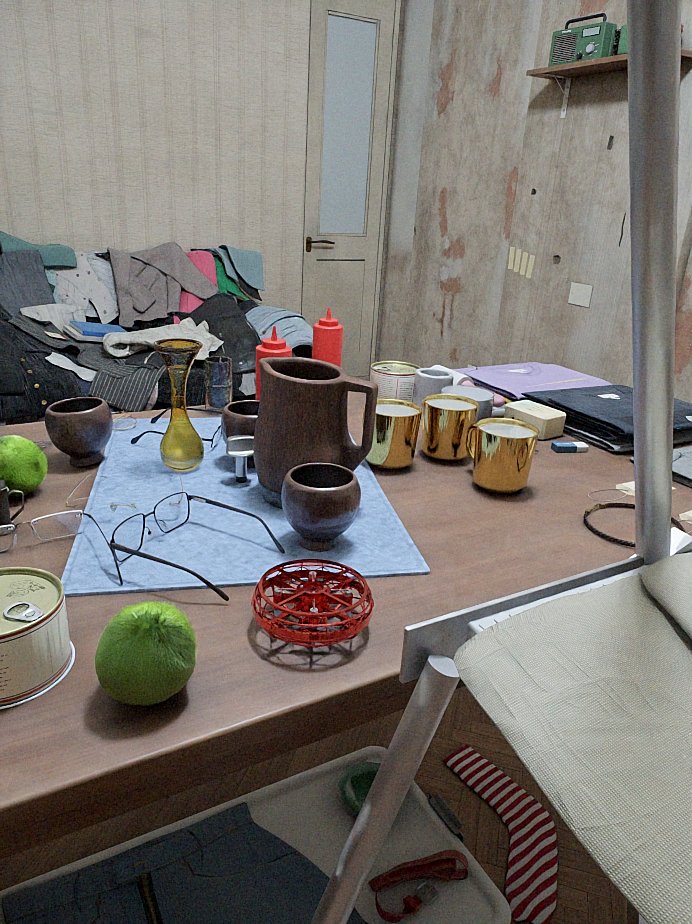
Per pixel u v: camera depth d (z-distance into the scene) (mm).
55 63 2824
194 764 510
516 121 2968
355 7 3457
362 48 3563
